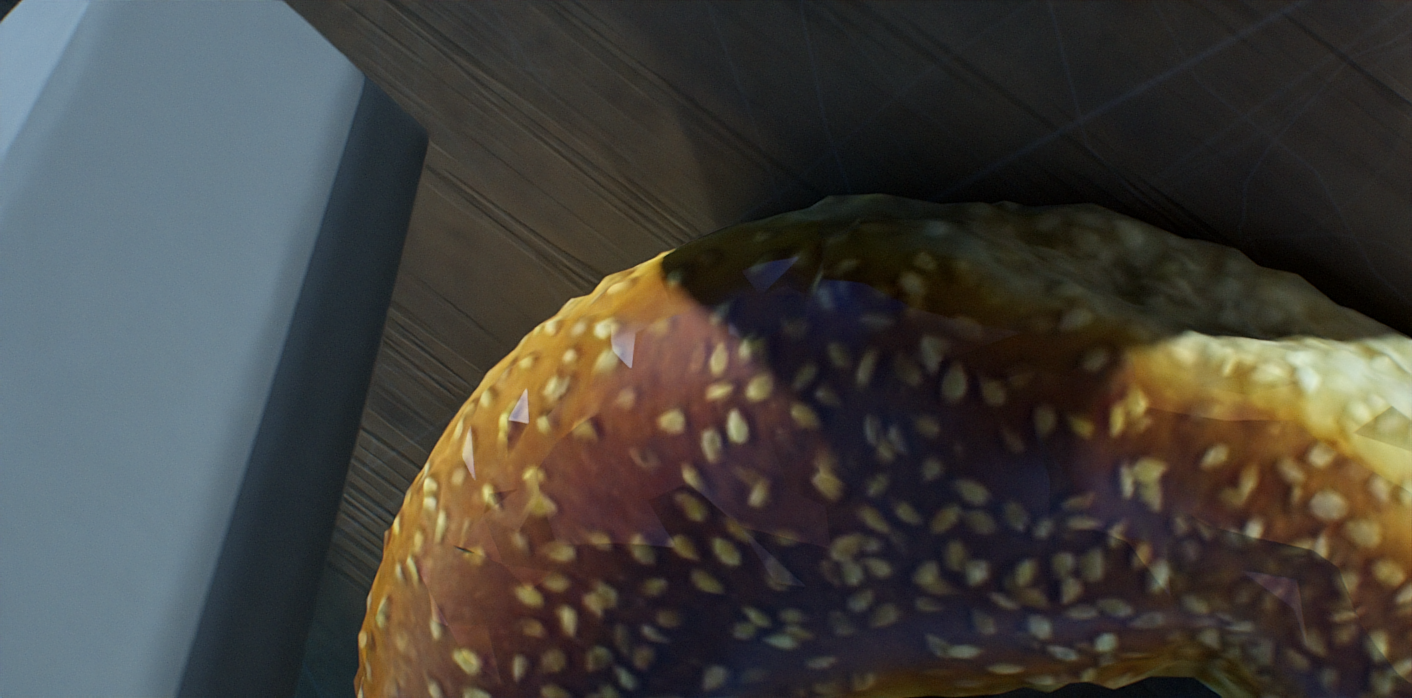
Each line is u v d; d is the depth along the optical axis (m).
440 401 0.264
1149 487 0.218
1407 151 0.228
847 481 0.222
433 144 0.254
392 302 0.261
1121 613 0.222
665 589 0.229
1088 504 0.219
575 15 0.245
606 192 0.251
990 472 0.220
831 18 0.238
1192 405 0.218
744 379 0.224
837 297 0.223
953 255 0.224
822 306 0.224
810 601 0.226
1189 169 0.234
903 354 0.221
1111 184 0.237
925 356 0.220
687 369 0.227
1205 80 0.231
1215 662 0.225
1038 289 0.222
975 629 0.225
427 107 0.253
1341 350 0.222
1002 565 0.222
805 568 0.225
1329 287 0.234
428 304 0.260
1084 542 0.220
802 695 0.232
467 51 0.250
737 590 0.227
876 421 0.221
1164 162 0.235
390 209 0.055
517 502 0.233
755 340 0.224
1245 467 0.217
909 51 0.238
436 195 0.256
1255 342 0.221
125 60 0.051
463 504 0.237
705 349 0.227
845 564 0.224
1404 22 0.224
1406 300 0.233
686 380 0.227
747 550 0.226
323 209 0.053
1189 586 0.221
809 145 0.243
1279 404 0.218
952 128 0.239
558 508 0.231
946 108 0.238
